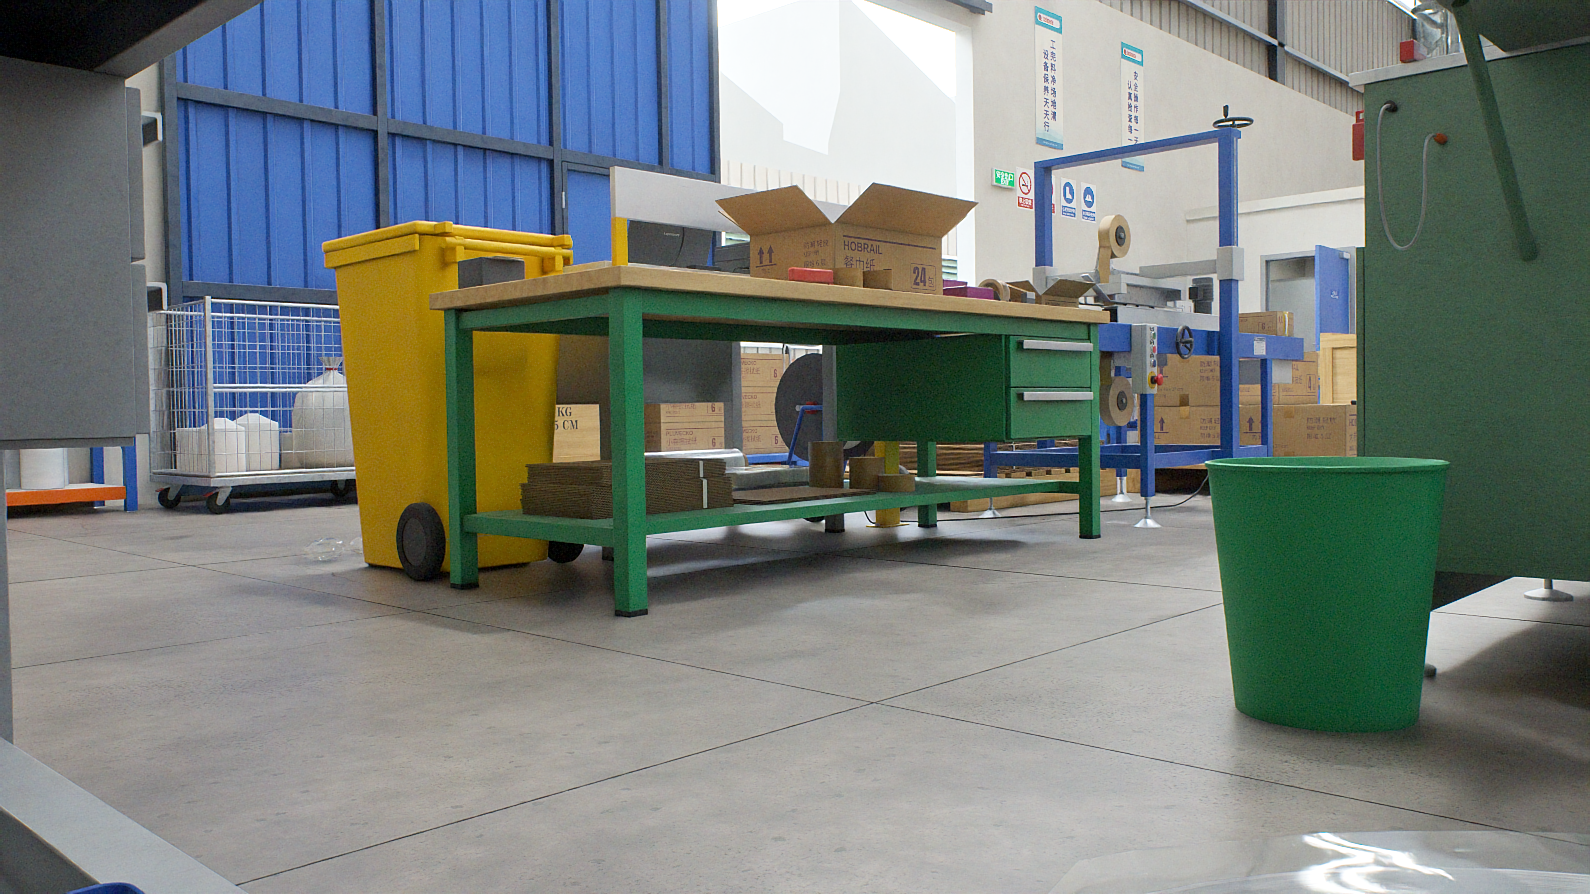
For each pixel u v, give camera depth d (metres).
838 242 3.280
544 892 1.077
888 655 2.087
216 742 1.594
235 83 6.425
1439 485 1.557
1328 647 1.548
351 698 1.831
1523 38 1.649
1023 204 11.927
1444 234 1.776
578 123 8.018
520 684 1.908
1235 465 1.602
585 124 8.059
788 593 2.812
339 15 6.815
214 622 2.536
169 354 5.673
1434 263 1.787
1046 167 5.004
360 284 3.305
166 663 2.117
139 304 1.046
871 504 3.261
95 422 1.009
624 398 2.502
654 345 3.639
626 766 1.456
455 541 2.970
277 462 6.049
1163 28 14.354
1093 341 3.847
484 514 2.972
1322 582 1.541
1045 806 1.287
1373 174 1.841
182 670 2.055
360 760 1.500
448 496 2.987
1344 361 9.286
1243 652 1.638
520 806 1.314
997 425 3.530
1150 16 14.164
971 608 2.562
